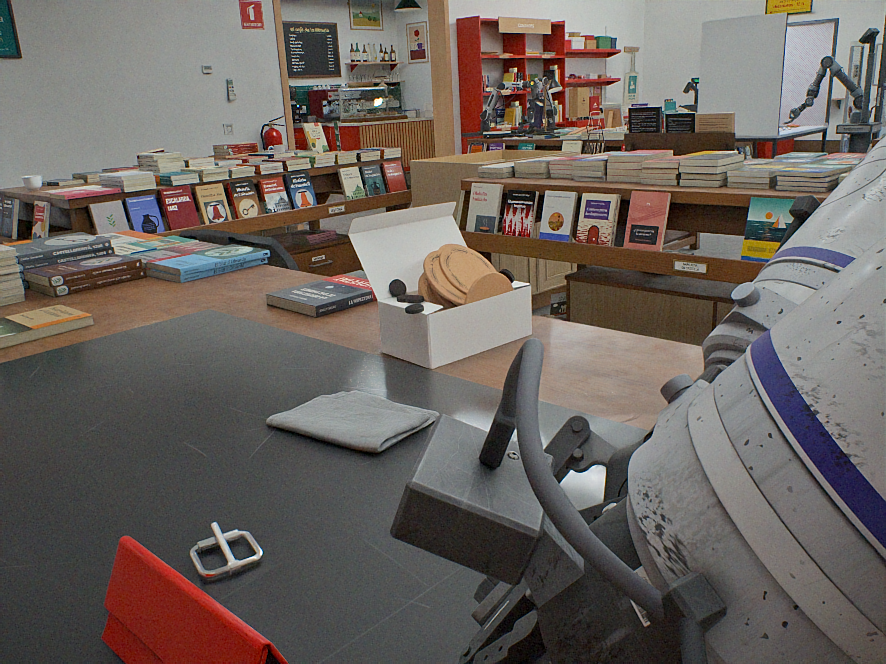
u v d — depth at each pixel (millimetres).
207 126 5869
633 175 2815
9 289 1471
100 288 1567
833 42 7234
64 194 3250
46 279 1502
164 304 1412
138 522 664
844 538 170
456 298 1030
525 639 271
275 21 6139
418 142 11035
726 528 189
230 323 1255
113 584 509
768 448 185
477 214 3120
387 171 4525
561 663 226
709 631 190
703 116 3241
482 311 1047
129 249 1846
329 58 12371
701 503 196
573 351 1047
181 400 935
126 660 492
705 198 2505
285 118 6364
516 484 233
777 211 2336
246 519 659
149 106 5510
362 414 844
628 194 2692
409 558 592
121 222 3378
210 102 5854
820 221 365
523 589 319
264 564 594
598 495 669
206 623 437
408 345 1028
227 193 3846
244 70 6022
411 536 227
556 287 4426
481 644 315
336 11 12349
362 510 664
